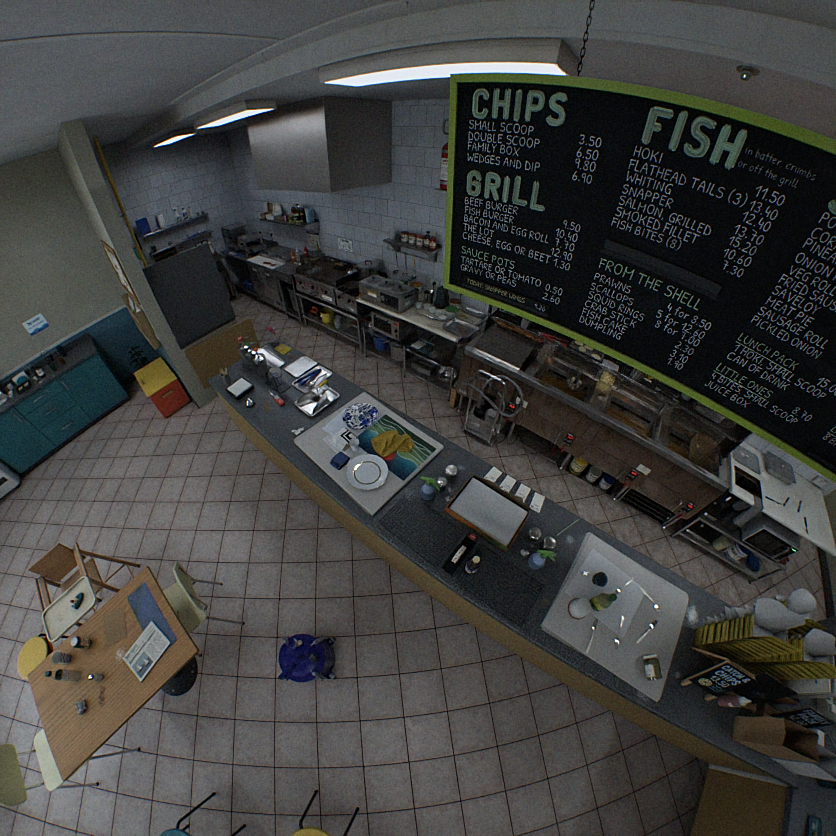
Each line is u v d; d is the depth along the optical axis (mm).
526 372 2727
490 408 3042
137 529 2372
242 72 1266
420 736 1573
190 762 1274
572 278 1031
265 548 2426
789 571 2166
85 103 1016
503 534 1698
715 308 758
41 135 1237
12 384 2361
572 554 1654
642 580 1515
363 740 1537
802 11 240
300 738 1505
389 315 3595
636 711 1232
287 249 4729
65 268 2437
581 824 1135
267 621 2027
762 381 764
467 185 1024
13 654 1380
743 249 609
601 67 769
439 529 1760
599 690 1336
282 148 2472
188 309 2801
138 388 3692
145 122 2083
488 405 3185
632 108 567
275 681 1743
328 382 2420
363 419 2269
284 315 4978
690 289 781
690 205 638
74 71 636
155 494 2646
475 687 1801
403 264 3662
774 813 640
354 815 1154
